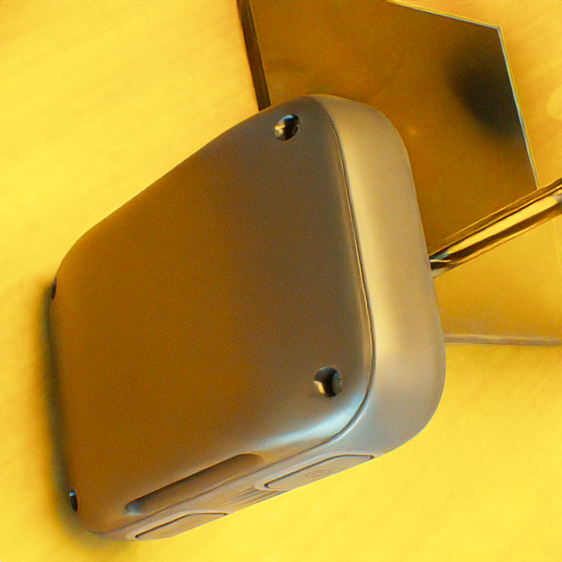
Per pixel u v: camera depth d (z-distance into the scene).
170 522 0.185
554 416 0.277
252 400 0.161
